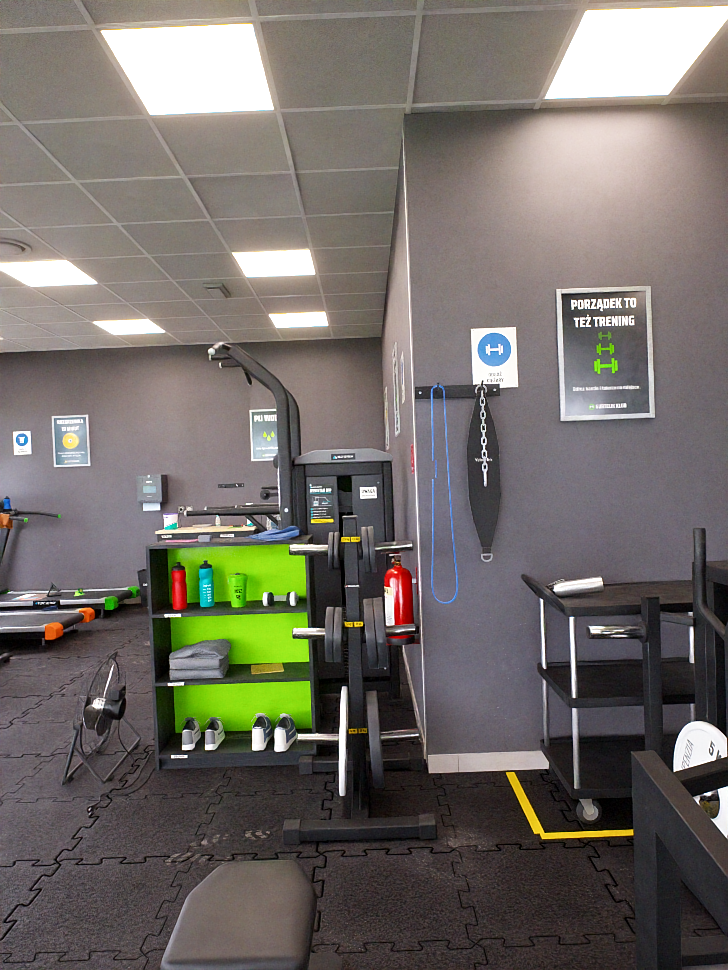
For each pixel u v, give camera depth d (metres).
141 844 2.554
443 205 3.041
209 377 7.850
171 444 7.866
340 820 2.570
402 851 2.441
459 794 2.863
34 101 2.819
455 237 3.043
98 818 2.768
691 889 2.117
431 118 3.034
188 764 3.233
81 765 3.262
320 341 7.837
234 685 3.493
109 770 3.238
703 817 1.378
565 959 1.862
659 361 3.050
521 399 3.055
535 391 3.054
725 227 3.037
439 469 3.063
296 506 4.435
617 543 3.066
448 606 3.074
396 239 4.014
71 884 2.307
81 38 2.435
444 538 3.068
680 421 3.054
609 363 3.044
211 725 3.347
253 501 7.874
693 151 3.032
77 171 3.464
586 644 3.075
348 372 7.842
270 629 3.487
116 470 7.874
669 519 3.063
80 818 2.772
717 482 3.059
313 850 2.470
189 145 3.247
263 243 4.630
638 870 1.604
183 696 3.495
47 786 3.084
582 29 2.488
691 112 3.029
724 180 3.034
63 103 2.844
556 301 3.041
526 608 3.073
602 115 3.030
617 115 3.030
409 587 3.324
